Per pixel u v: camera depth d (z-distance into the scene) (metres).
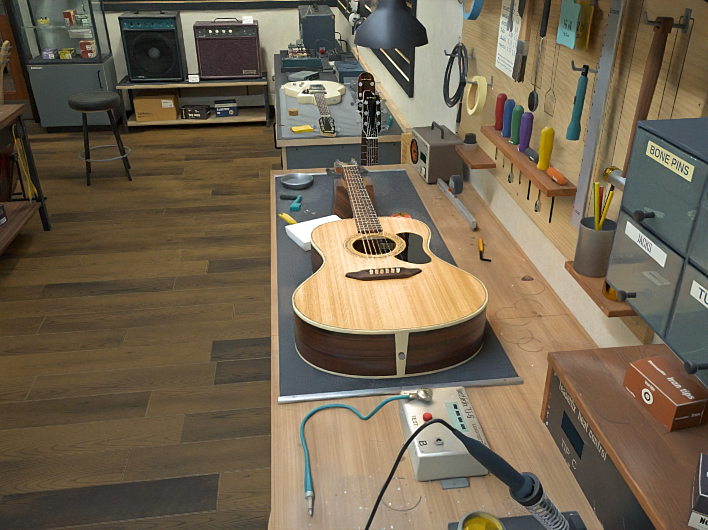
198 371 2.698
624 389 0.936
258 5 5.853
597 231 1.098
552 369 1.017
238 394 2.563
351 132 2.972
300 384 1.155
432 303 1.198
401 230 1.482
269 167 4.956
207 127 5.946
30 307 3.167
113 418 2.449
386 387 1.146
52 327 3.007
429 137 2.039
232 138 5.635
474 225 1.721
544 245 1.500
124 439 2.349
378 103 2.507
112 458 2.267
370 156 2.555
